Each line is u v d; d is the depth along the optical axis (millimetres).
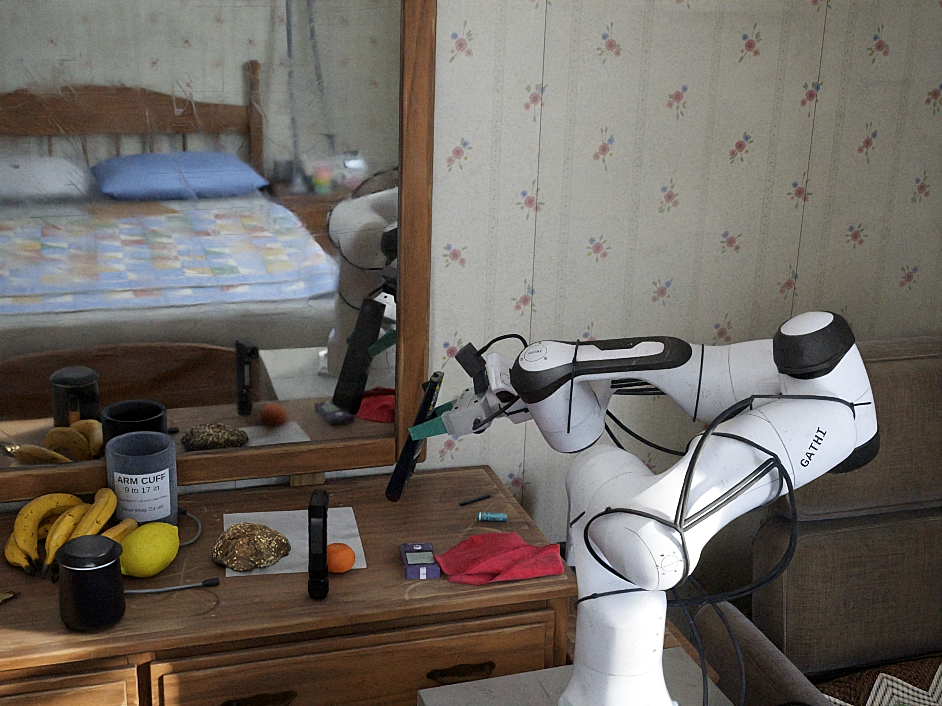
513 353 2342
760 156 2368
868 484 2234
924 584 2319
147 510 2048
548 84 2202
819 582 2252
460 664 1948
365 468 2325
